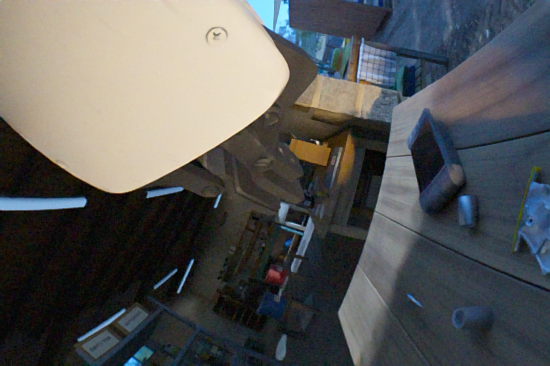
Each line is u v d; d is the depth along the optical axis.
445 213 0.257
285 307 1.799
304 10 4.050
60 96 0.056
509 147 0.180
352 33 4.045
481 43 1.015
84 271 1.563
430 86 0.485
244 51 0.059
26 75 0.053
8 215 1.228
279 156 0.097
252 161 0.085
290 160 0.104
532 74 0.173
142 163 0.071
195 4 0.054
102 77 0.055
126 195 2.758
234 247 5.136
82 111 0.059
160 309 1.159
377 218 0.506
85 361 0.474
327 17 3.954
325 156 1.663
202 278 4.821
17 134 1.403
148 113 0.061
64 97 0.056
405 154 0.508
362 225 1.902
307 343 1.328
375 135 1.417
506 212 0.138
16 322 1.224
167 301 3.843
